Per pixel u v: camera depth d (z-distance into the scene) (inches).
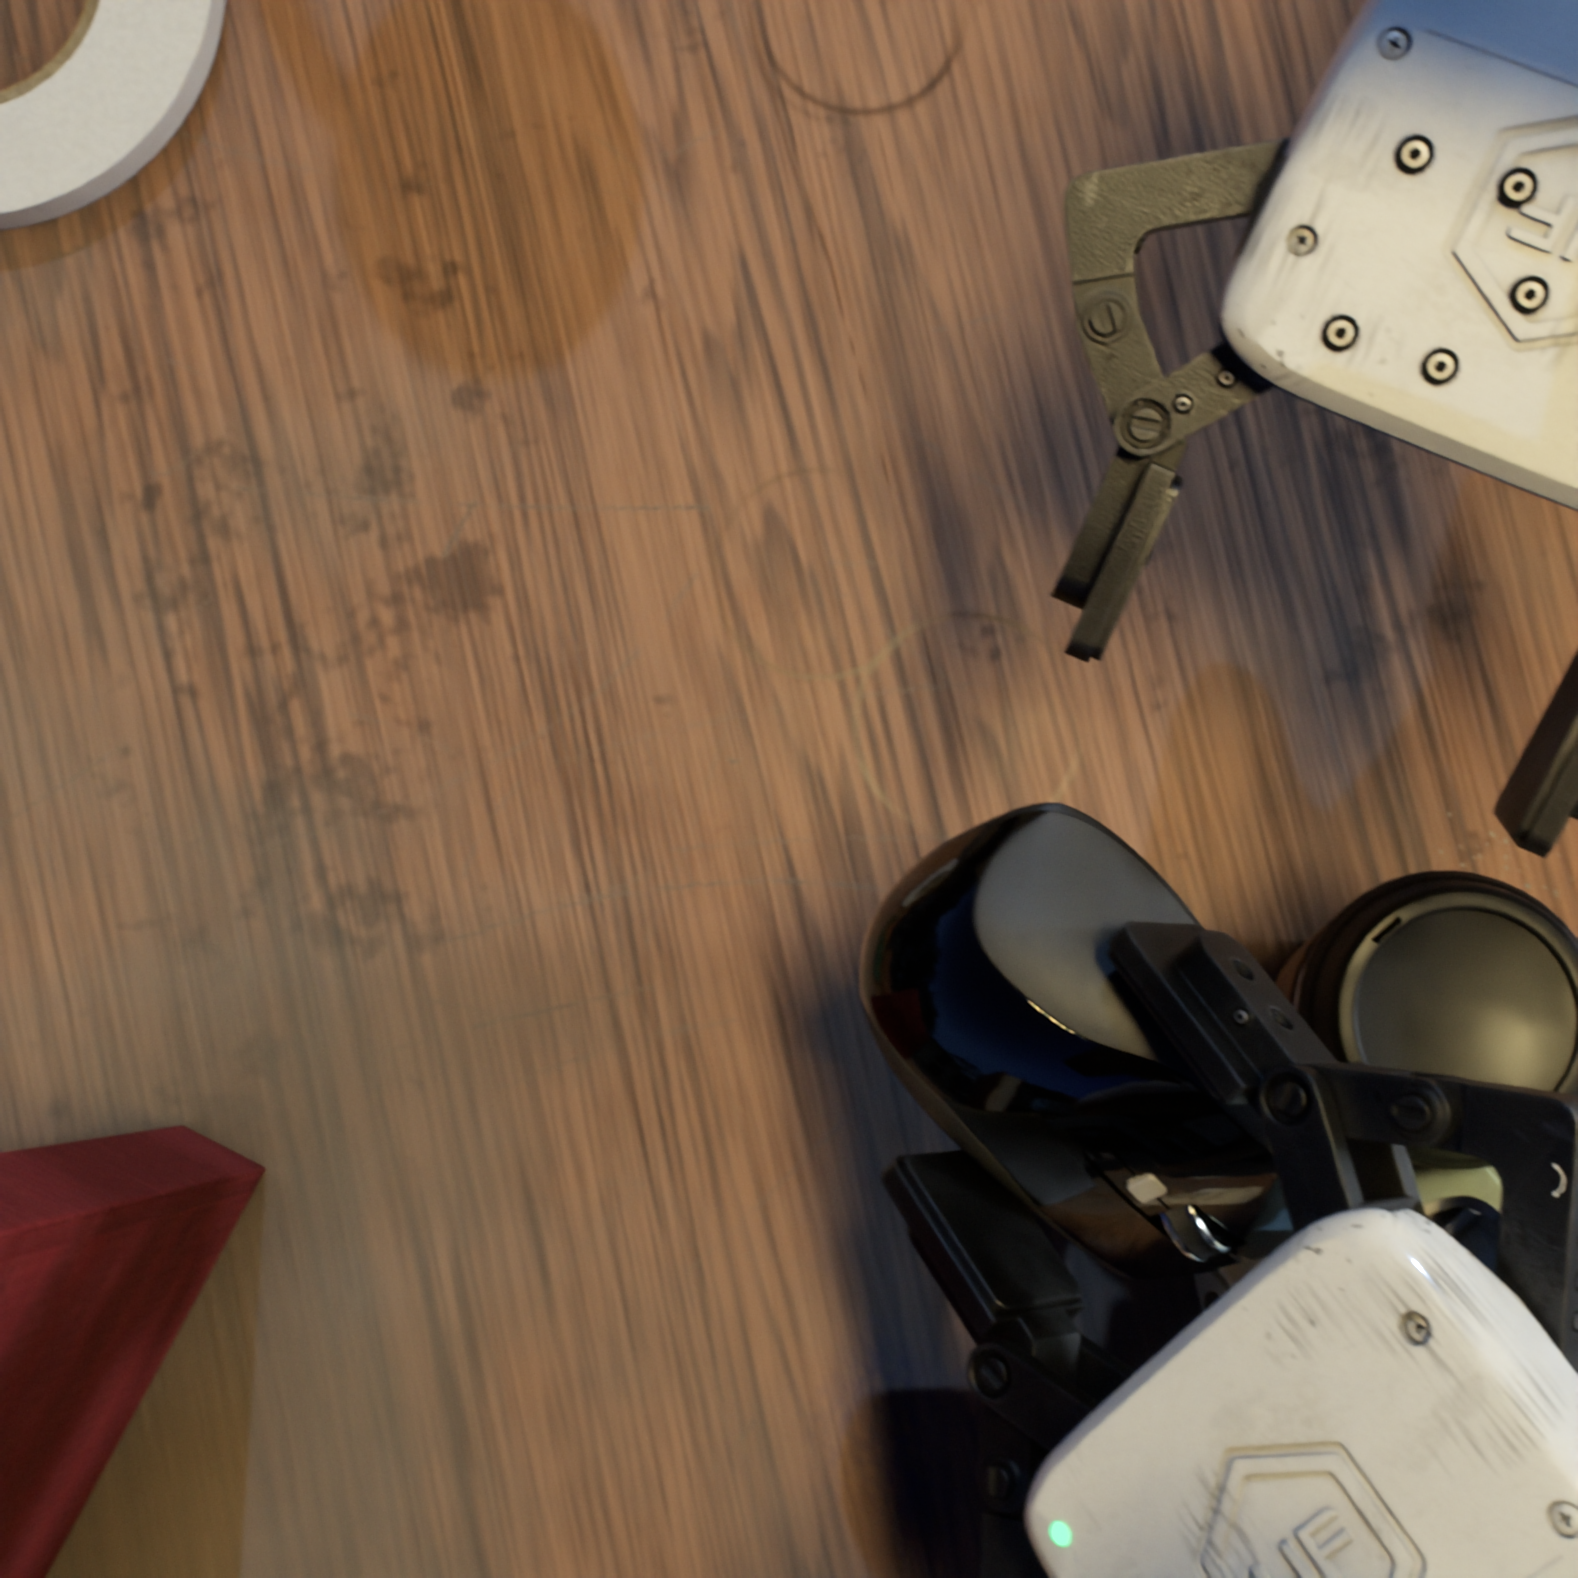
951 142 24.85
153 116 24.43
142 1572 23.51
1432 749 24.17
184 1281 22.75
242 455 24.60
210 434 24.62
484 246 24.79
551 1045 23.97
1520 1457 14.44
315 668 24.37
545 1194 23.82
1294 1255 15.40
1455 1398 14.69
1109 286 17.09
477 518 24.51
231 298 24.76
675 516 24.49
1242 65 24.89
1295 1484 15.33
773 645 24.35
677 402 24.61
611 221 24.80
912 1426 23.57
